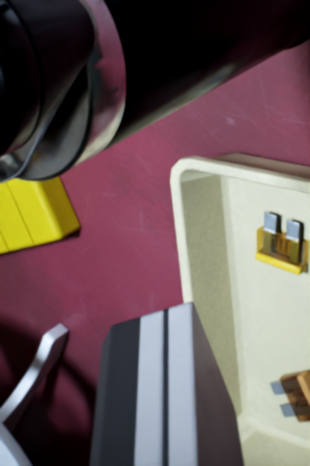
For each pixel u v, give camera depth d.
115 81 0.224
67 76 0.194
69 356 0.513
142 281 0.465
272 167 0.387
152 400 0.127
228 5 0.251
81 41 0.199
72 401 0.525
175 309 0.144
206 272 0.418
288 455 0.436
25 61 0.180
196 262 0.413
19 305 0.522
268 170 0.383
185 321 0.140
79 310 0.497
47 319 0.513
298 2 0.275
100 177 0.457
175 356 0.134
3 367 0.548
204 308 0.422
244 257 0.422
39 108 0.185
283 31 0.276
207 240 0.414
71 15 0.197
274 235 0.409
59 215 0.468
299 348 0.422
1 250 0.492
